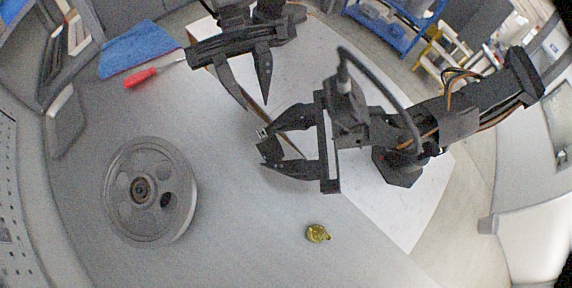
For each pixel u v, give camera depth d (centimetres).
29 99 23.8
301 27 63.7
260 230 32.4
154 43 45.3
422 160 39.7
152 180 26.4
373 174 45.7
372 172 45.9
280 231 32.7
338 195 36.2
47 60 36.1
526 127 103.4
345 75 12.7
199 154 36.2
